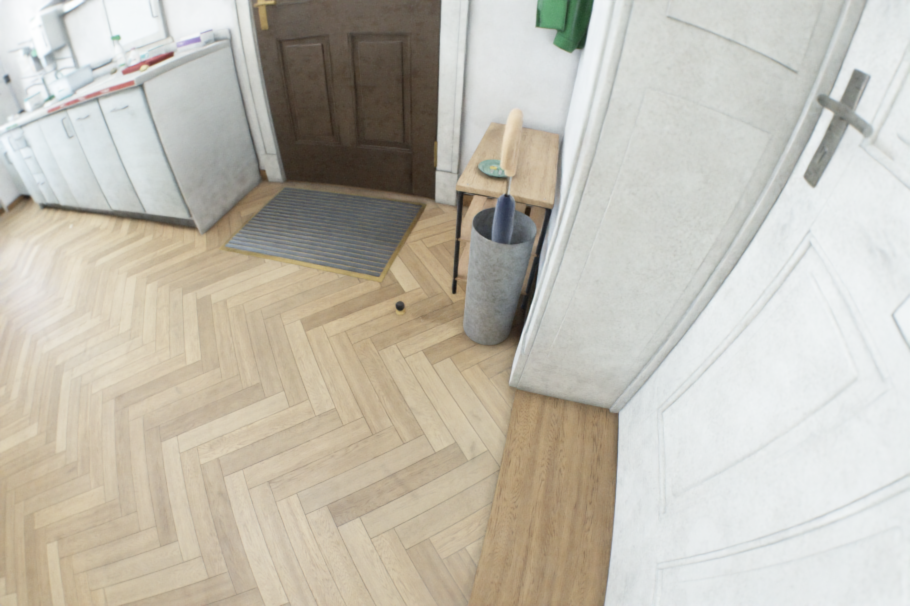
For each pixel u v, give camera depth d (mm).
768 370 477
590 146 570
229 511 859
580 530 894
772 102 394
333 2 1194
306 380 1167
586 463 1026
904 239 222
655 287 741
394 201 1875
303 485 941
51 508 703
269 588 740
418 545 862
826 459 302
